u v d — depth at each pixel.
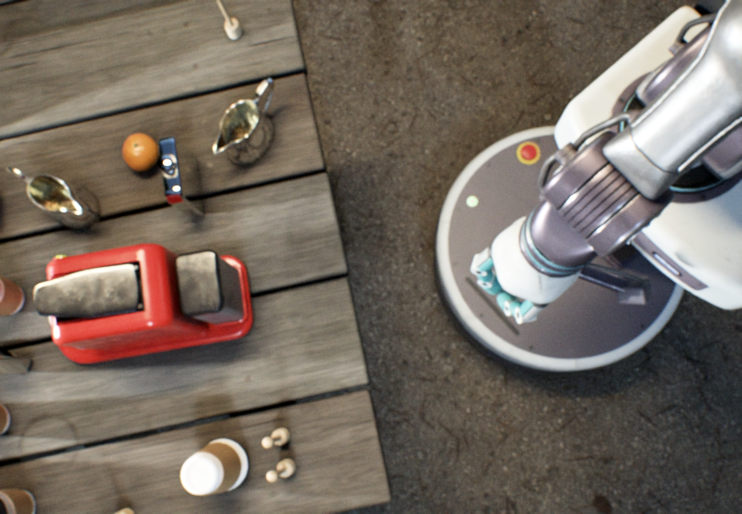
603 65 1.807
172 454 0.970
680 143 0.417
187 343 0.974
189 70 1.062
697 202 0.716
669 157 0.425
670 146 0.421
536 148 1.531
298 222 1.013
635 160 0.441
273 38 1.063
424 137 1.804
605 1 1.835
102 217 1.038
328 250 1.004
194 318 0.910
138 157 0.995
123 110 1.066
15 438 0.987
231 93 1.052
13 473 0.979
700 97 0.396
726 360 1.666
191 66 1.063
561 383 1.682
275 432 0.941
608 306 1.468
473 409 1.685
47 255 1.028
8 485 0.976
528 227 0.561
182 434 0.973
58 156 1.052
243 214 1.020
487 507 1.643
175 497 0.960
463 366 1.703
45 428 0.986
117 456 0.974
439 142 1.799
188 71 1.062
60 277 0.805
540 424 1.670
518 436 1.668
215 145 0.956
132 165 1.004
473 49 1.835
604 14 1.829
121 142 1.050
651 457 1.642
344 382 0.972
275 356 0.983
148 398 0.985
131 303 0.808
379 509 1.660
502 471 1.657
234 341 0.990
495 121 1.799
